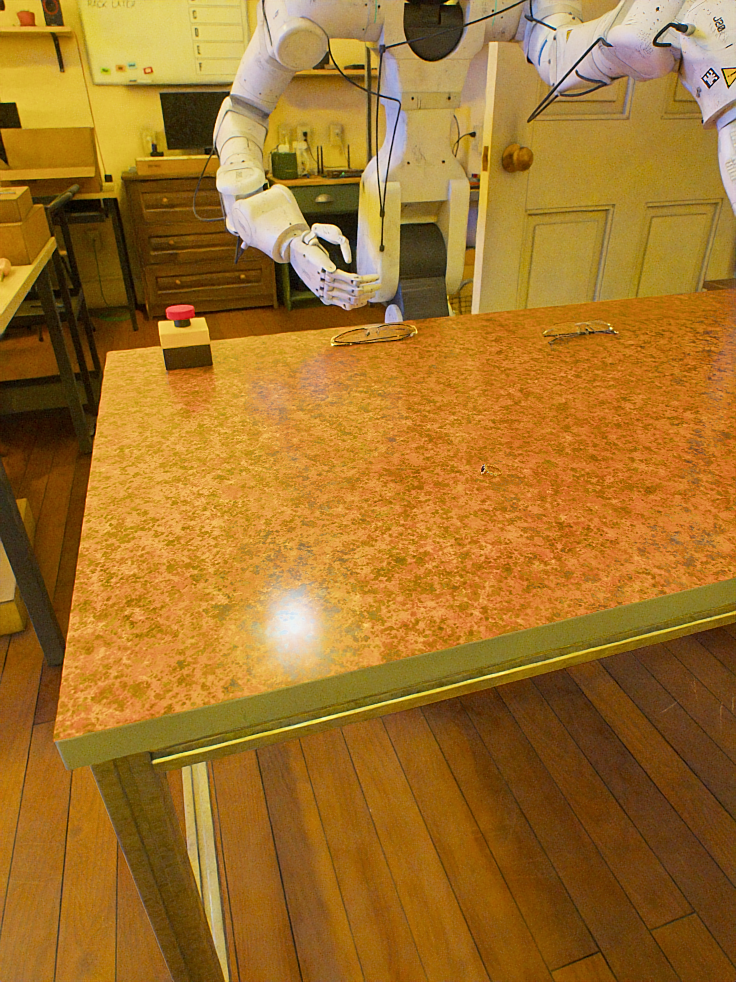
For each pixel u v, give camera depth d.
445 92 1.167
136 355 0.981
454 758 1.206
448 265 1.348
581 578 0.495
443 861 1.038
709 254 1.902
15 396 2.548
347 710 0.453
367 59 3.390
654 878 1.007
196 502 0.602
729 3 0.652
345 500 0.601
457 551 0.528
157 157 3.661
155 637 0.446
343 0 1.037
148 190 3.536
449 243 1.323
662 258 1.856
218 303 3.961
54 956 0.924
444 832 1.080
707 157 1.738
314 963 0.913
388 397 0.818
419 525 0.562
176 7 3.530
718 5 0.656
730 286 1.646
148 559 0.525
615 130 1.613
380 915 0.968
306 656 0.428
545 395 0.816
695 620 0.526
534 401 0.800
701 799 1.122
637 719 1.275
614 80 0.857
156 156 3.714
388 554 0.526
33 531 1.865
